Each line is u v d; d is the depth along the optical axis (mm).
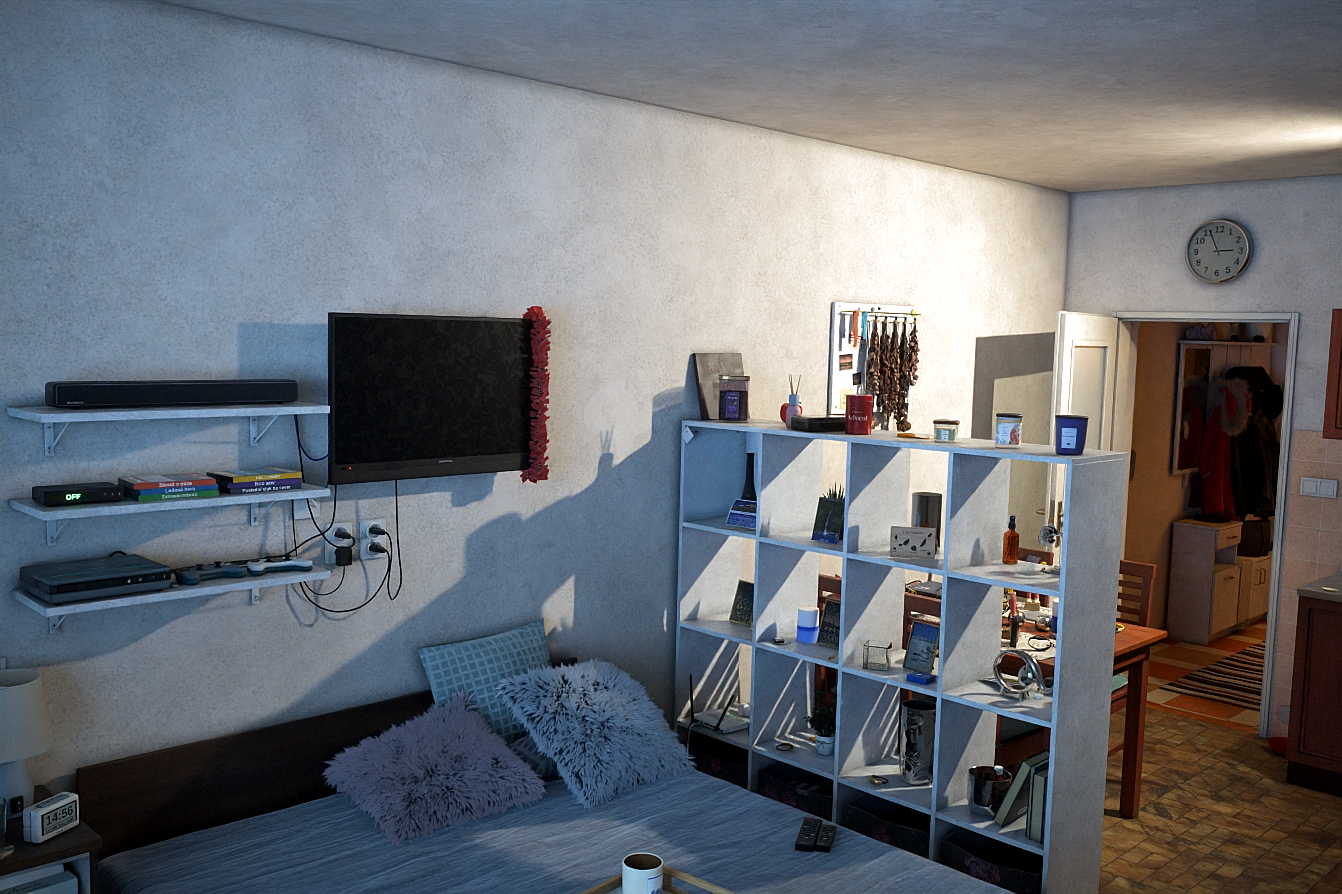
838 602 4031
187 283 3004
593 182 3906
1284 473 5464
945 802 3606
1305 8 2701
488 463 3560
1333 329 5010
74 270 2814
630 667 4219
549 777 3503
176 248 2977
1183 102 3786
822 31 3022
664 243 4155
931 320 5357
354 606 3420
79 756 2919
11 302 2725
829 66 3412
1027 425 6047
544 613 3920
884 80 3579
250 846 2989
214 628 3133
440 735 3338
